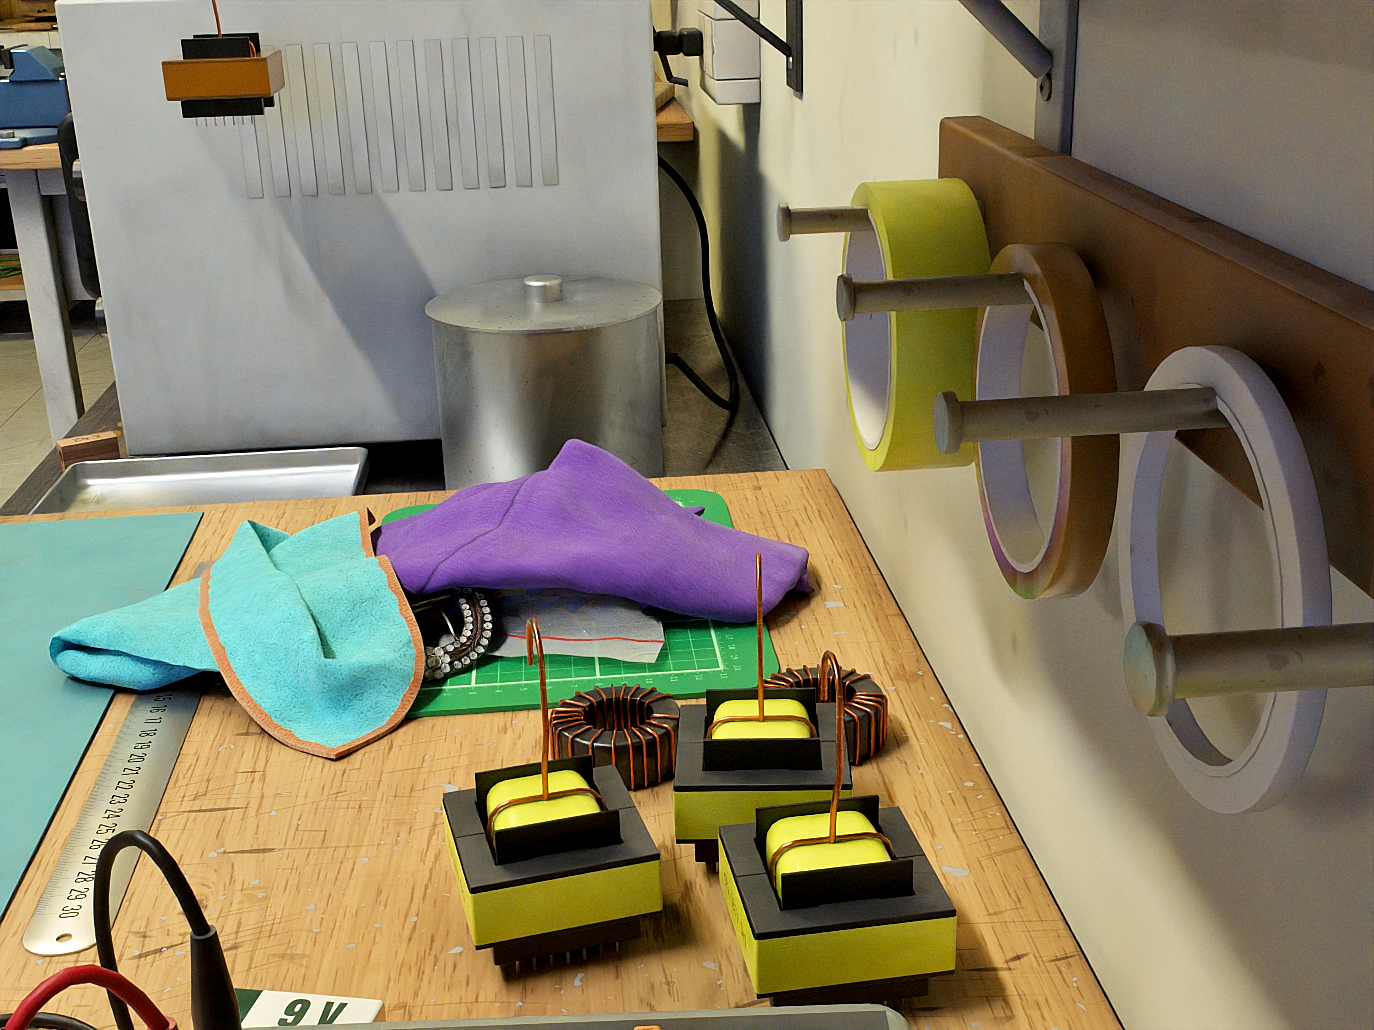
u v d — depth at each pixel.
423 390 1.070
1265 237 0.341
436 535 0.733
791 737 0.517
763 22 1.079
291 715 0.624
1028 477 0.525
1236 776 0.303
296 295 1.041
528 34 0.999
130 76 0.987
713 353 1.332
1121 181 0.414
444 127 1.013
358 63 0.995
